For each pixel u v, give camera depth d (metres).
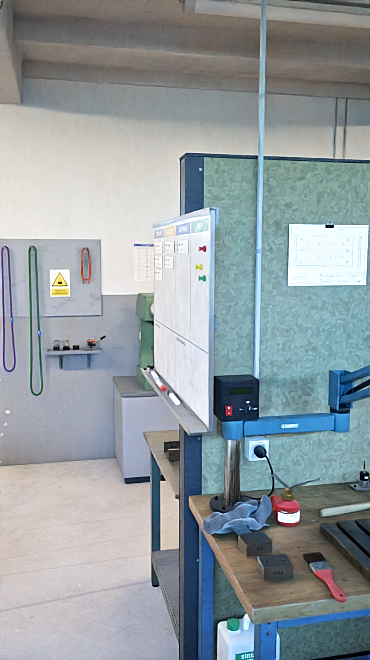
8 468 4.670
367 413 2.182
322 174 2.022
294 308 2.065
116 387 4.506
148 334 4.528
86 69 4.398
